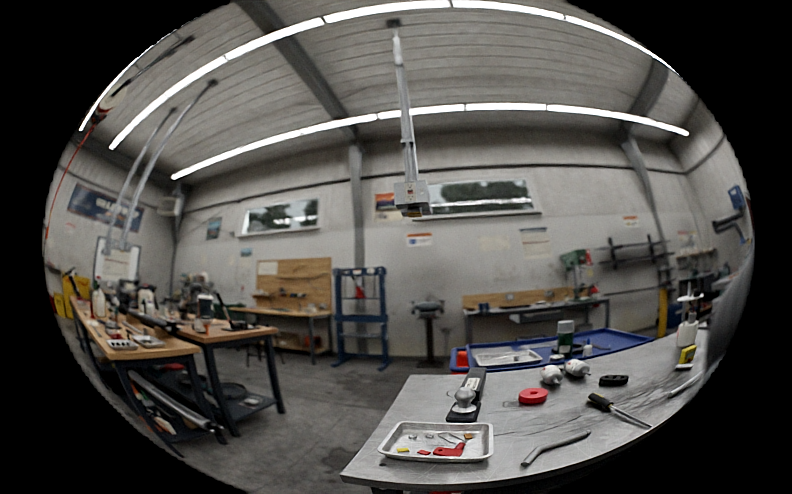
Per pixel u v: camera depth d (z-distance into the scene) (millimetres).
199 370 1873
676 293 2425
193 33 812
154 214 4372
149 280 4083
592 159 3393
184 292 1318
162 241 4627
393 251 3651
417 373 2529
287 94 2800
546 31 1348
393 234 3723
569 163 3391
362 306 3504
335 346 3413
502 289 3196
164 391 1063
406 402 507
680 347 380
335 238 3897
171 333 841
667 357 369
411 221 3717
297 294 3629
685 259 2508
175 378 1226
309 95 2906
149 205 4145
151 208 4265
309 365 2776
